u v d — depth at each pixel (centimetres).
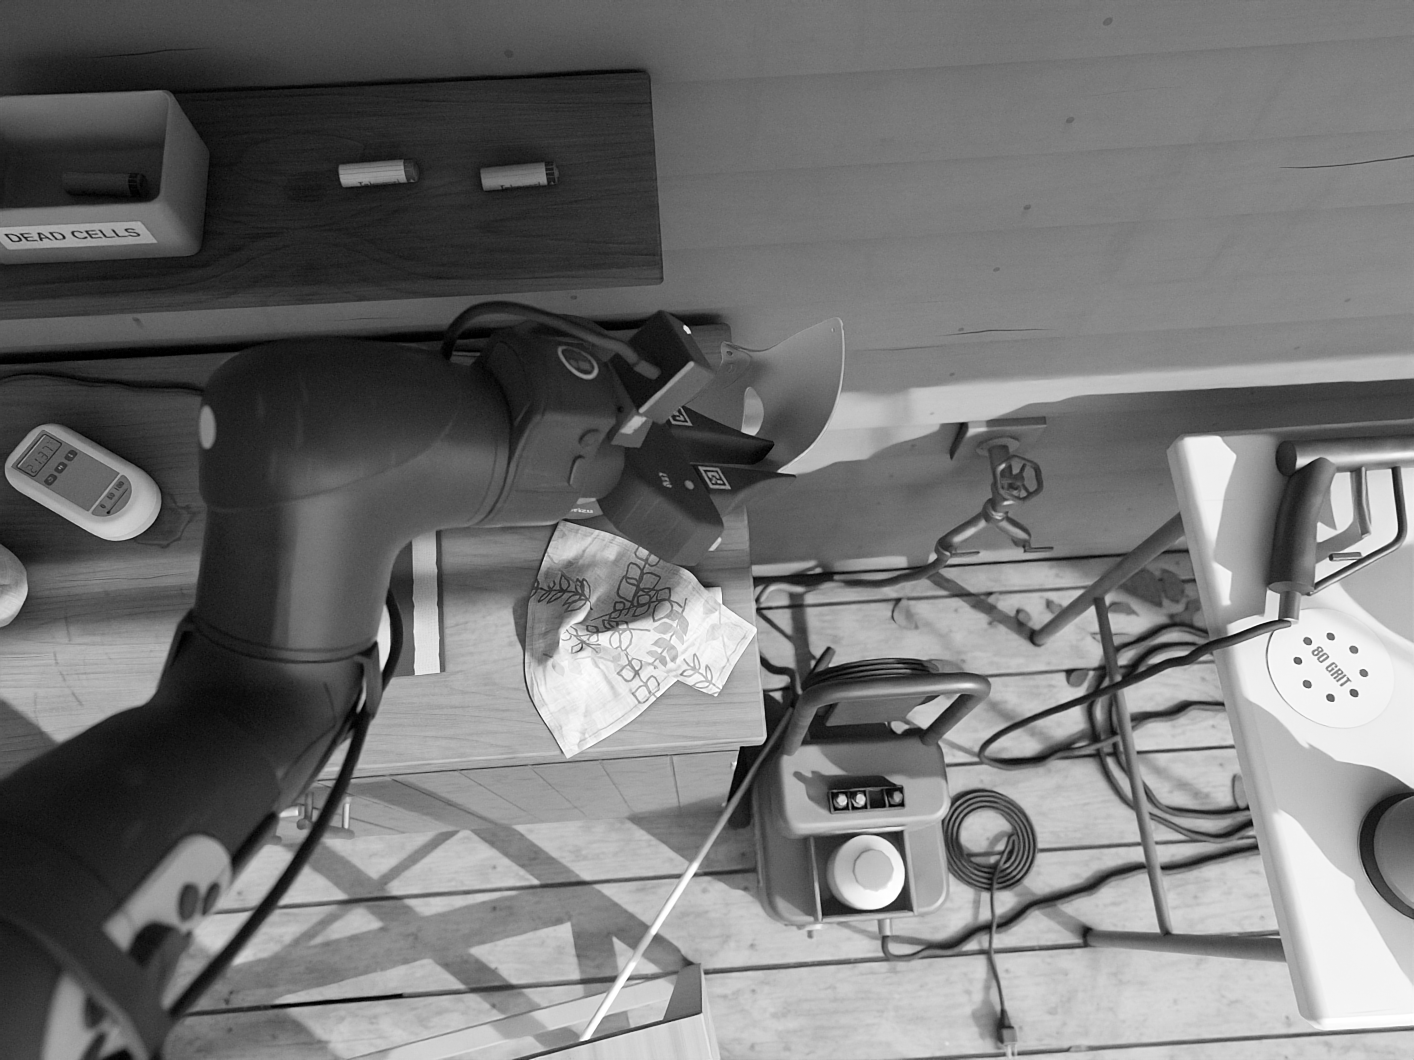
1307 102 85.2
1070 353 122.2
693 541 60.9
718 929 174.0
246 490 46.8
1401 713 111.3
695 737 94.3
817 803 137.4
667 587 95.8
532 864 177.1
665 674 95.9
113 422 104.0
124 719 42.8
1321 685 112.1
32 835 33.8
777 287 104.2
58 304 69.8
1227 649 114.2
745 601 98.3
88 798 36.4
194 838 38.9
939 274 104.2
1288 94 84.3
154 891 36.0
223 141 73.5
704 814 179.7
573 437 54.7
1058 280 106.3
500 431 52.8
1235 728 112.8
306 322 104.1
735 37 74.4
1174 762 182.8
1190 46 77.9
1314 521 114.3
